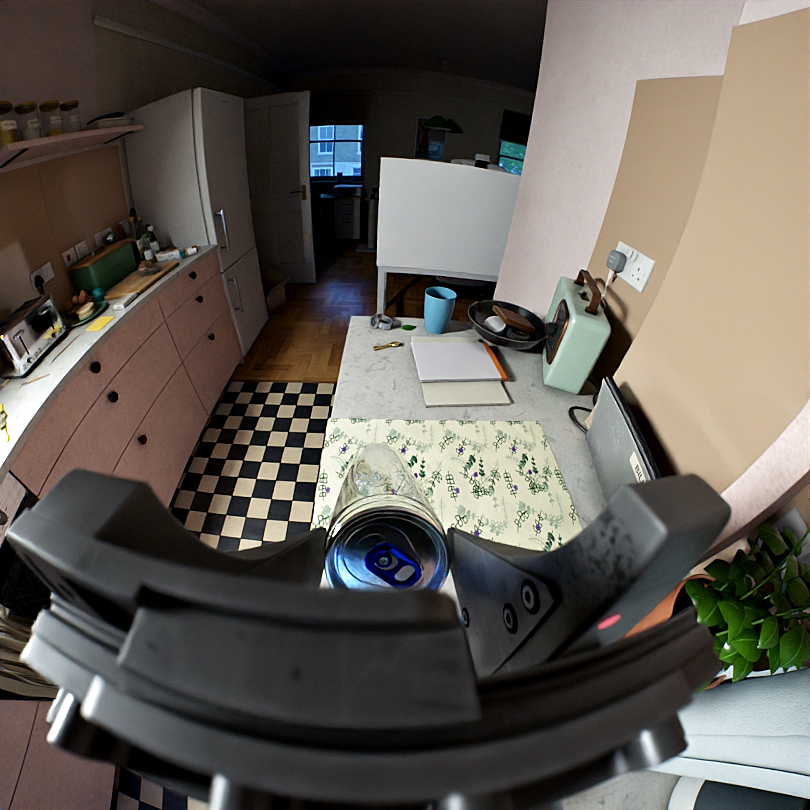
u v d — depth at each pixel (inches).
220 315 65.58
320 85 121.46
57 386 21.60
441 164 52.44
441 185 55.57
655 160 17.43
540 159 38.21
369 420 22.85
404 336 31.98
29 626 9.68
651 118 15.81
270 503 52.25
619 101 18.88
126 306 34.98
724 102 6.15
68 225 30.44
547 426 23.94
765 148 5.27
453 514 17.74
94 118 24.69
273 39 64.44
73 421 24.88
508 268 54.81
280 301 107.19
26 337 20.62
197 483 52.56
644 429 17.65
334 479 18.84
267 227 106.88
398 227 61.86
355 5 46.80
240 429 64.18
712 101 8.93
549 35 24.85
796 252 5.75
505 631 2.59
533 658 2.04
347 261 149.40
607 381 18.65
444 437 22.24
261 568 2.44
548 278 40.38
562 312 25.88
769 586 7.63
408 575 4.77
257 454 59.84
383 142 151.24
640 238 21.92
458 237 63.71
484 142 152.11
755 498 5.66
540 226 41.29
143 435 38.85
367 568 4.62
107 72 20.54
